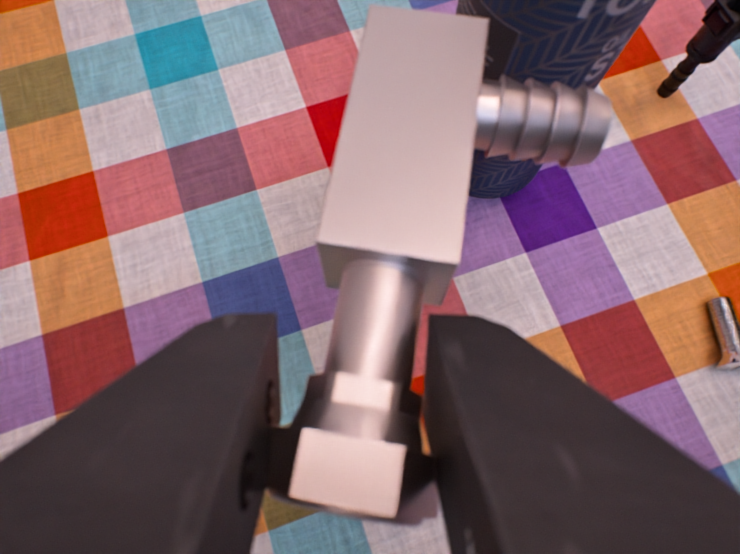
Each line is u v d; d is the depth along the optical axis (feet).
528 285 0.765
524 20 0.458
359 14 0.912
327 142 0.839
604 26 0.449
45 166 0.830
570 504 0.189
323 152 0.834
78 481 0.197
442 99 0.364
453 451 0.253
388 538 0.669
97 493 0.191
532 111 0.380
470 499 0.217
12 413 0.719
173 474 0.200
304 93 0.866
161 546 0.169
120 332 0.751
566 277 0.769
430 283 0.359
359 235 0.326
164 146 0.839
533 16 0.449
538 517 0.183
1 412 0.720
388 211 0.332
